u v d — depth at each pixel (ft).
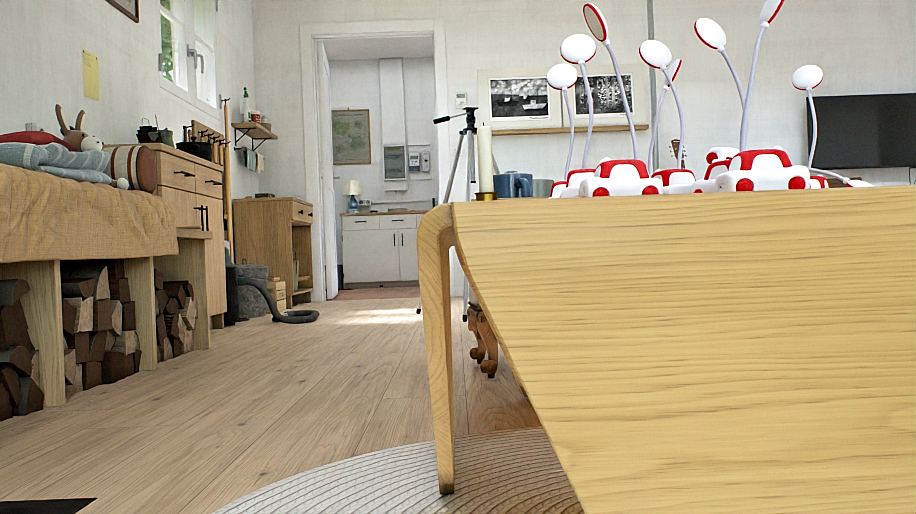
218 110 17.996
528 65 21.541
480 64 21.526
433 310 2.520
